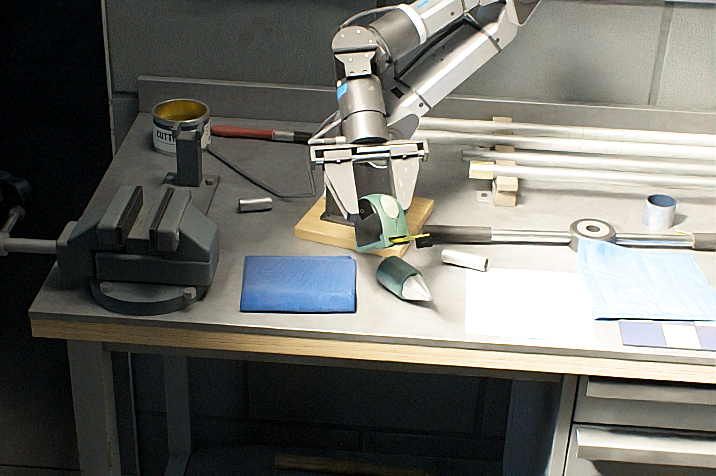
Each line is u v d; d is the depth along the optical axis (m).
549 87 1.936
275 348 1.470
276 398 2.292
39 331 1.481
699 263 1.622
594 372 1.455
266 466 2.249
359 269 1.577
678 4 1.853
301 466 2.229
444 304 1.511
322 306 1.479
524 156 1.782
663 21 1.870
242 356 1.540
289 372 2.260
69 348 1.540
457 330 1.462
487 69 1.928
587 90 1.934
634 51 1.896
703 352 1.439
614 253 1.613
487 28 1.614
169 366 2.175
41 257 3.254
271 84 1.956
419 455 2.339
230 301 1.500
